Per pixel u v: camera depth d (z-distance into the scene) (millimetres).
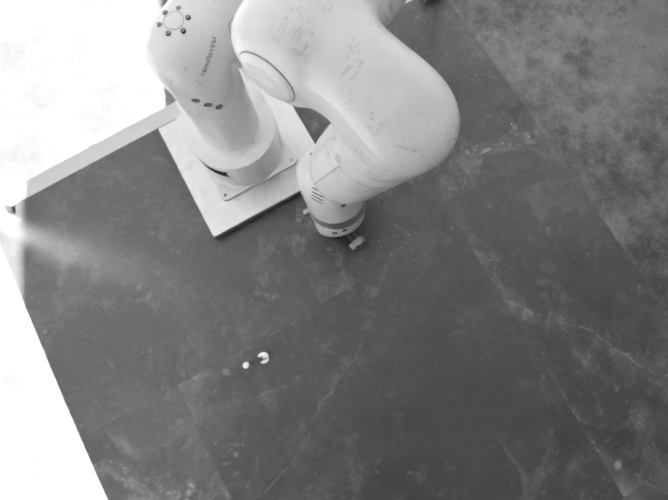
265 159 587
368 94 245
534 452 584
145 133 681
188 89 411
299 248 641
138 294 631
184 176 646
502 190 654
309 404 599
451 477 579
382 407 598
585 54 1522
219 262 638
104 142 679
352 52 239
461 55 697
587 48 1527
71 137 1485
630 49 1525
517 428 590
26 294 632
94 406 602
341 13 236
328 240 642
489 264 633
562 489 574
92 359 614
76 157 675
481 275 630
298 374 607
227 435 593
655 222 1405
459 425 592
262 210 635
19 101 1514
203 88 416
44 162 1469
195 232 647
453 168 661
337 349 613
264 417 597
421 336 615
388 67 243
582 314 618
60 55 1546
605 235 639
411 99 249
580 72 1509
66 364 613
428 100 254
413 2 717
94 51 1547
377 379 605
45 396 1323
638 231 1400
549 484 576
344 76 241
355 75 241
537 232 641
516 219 645
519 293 625
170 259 640
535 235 640
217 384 606
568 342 611
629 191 1425
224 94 445
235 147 555
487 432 590
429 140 261
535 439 587
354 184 343
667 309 1350
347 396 601
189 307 626
